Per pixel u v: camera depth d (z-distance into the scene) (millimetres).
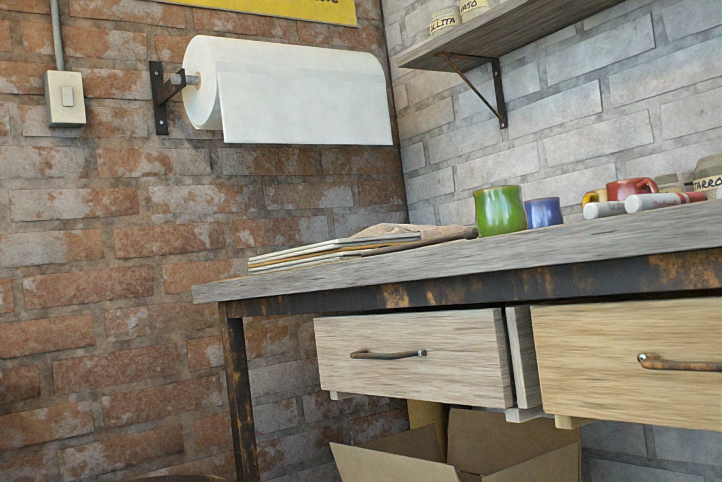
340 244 1308
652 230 647
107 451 1566
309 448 1849
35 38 1578
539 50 1683
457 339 912
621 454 1574
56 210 1561
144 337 1642
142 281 1651
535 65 1692
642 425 1523
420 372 978
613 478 1591
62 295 1548
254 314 1412
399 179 2119
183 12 1785
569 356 769
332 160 1988
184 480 1537
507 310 863
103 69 1655
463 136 1905
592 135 1575
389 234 1505
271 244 1852
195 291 1536
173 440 1651
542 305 827
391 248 1012
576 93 1601
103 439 1568
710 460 1405
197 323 1715
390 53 2137
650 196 702
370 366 1074
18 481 1462
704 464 1418
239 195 1816
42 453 1495
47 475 1495
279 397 1818
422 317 966
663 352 678
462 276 919
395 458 1284
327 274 1100
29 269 1520
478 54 1732
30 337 1503
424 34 2008
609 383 730
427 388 968
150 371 1639
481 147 1855
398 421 2017
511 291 851
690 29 1378
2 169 1509
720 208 595
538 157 1707
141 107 1699
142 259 1660
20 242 1513
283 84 1632
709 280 653
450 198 1967
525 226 1142
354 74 1750
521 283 838
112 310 1606
